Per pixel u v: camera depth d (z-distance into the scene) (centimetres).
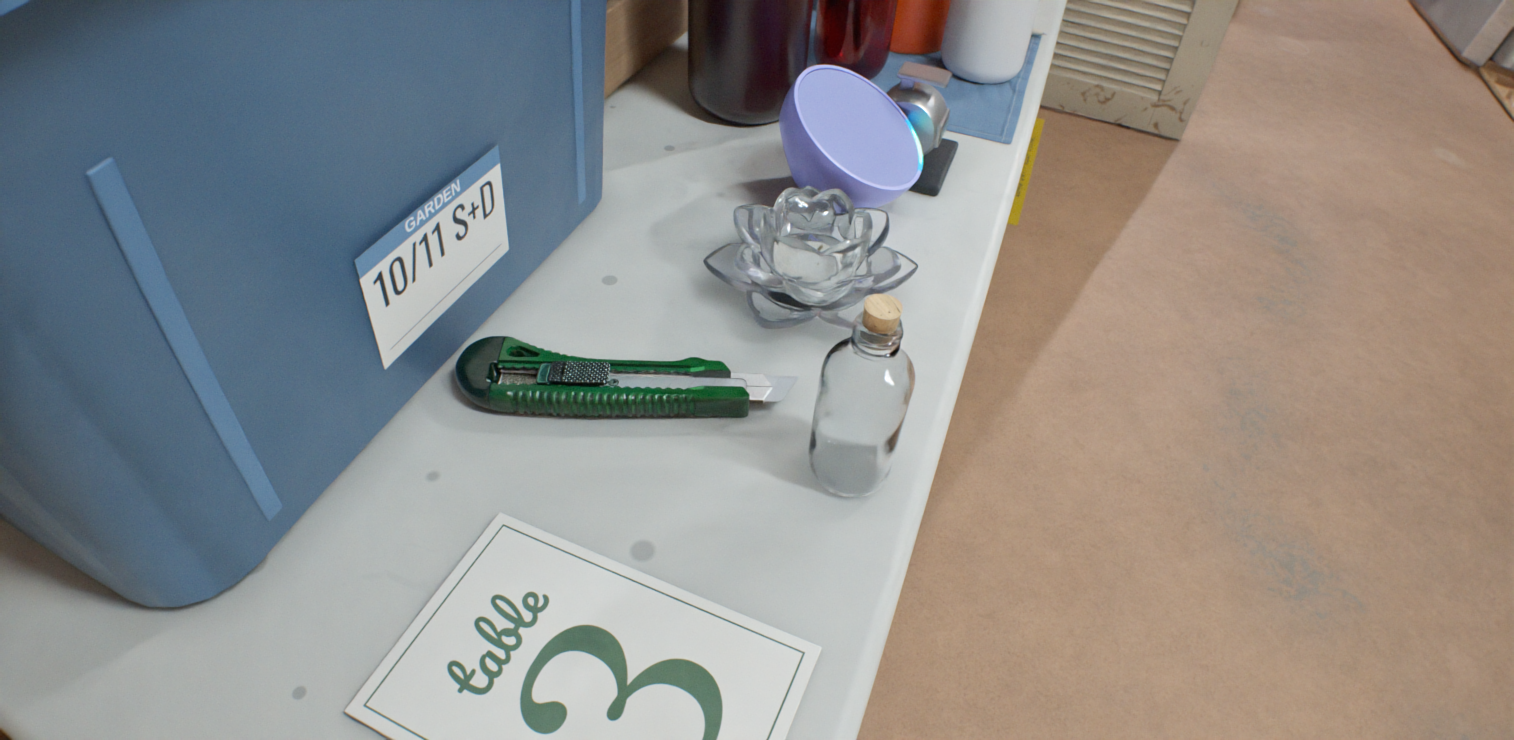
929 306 47.1
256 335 27.9
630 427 39.2
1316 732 103.8
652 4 62.9
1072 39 216.1
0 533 32.1
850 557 34.7
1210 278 177.3
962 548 122.9
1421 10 344.1
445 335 39.8
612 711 29.1
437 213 35.5
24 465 22.3
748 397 39.0
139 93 20.2
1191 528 127.9
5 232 18.0
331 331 31.7
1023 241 182.3
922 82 53.2
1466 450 144.0
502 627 31.1
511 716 28.7
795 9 55.1
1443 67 297.8
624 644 31.0
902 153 51.9
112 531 25.7
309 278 29.5
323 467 34.1
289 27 24.4
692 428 39.3
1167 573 121.6
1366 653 112.7
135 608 30.5
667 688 29.8
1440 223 205.2
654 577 33.1
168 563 28.1
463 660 30.0
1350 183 215.9
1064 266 176.5
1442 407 152.2
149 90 20.5
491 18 34.3
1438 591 120.8
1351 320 170.4
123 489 24.8
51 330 20.2
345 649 30.2
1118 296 170.1
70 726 26.8
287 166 26.6
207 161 23.3
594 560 33.5
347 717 28.4
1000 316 162.9
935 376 43.0
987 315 162.9
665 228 51.0
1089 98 224.0
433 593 32.2
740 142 59.3
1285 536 127.6
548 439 38.3
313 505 34.8
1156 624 115.3
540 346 42.8
